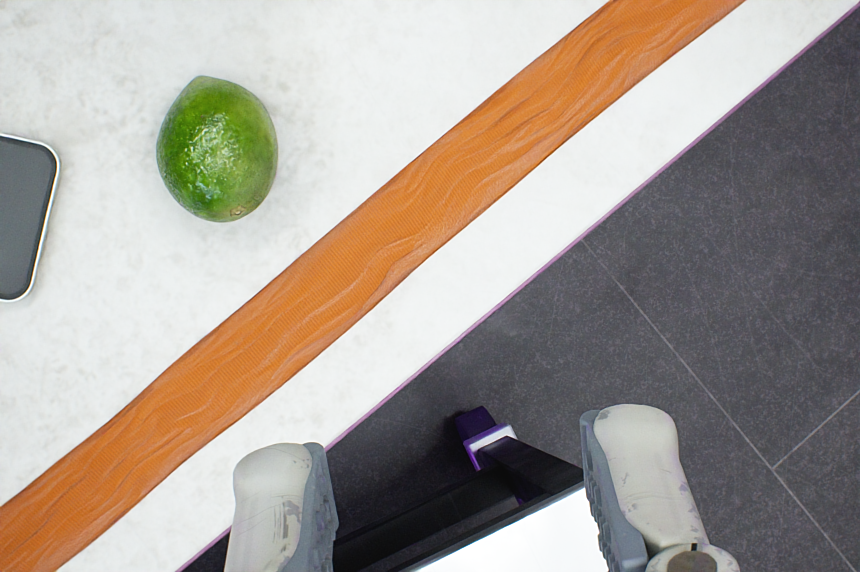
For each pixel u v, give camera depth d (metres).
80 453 0.677
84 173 0.681
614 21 0.708
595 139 0.710
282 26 0.693
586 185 0.709
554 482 0.908
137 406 0.680
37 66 0.680
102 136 0.683
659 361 1.286
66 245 0.680
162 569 0.682
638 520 0.205
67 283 0.680
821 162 1.307
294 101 0.694
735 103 0.719
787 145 1.303
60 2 0.681
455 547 0.855
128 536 0.681
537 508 0.858
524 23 0.707
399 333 0.697
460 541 0.865
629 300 1.284
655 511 0.206
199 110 0.642
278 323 0.684
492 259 0.703
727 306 1.294
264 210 0.691
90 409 0.680
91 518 0.675
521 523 0.855
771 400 1.297
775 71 0.723
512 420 1.270
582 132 0.710
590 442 0.223
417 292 0.699
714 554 0.197
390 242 0.691
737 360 1.294
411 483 1.258
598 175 0.710
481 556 0.852
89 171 0.682
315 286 0.687
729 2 0.717
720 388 1.292
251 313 0.686
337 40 0.696
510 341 1.271
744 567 1.292
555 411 1.274
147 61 0.686
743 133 1.299
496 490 1.062
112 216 0.683
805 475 1.300
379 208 0.694
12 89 0.678
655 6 0.709
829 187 1.307
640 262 1.285
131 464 0.677
